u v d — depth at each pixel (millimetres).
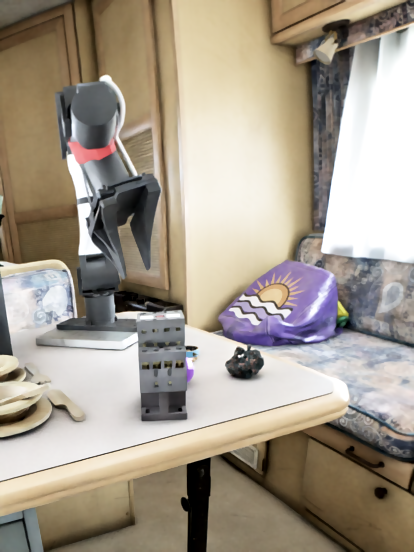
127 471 488
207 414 552
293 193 1690
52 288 1441
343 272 1557
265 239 1737
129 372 725
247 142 1551
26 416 581
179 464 508
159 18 1366
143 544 1395
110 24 1651
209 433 512
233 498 1545
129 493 1430
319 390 577
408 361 1248
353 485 1151
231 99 1467
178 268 1743
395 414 998
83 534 1441
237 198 1631
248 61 1424
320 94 1496
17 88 2111
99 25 1726
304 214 1743
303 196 1708
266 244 1747
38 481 465
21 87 2098
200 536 1070
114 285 885
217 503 1532
